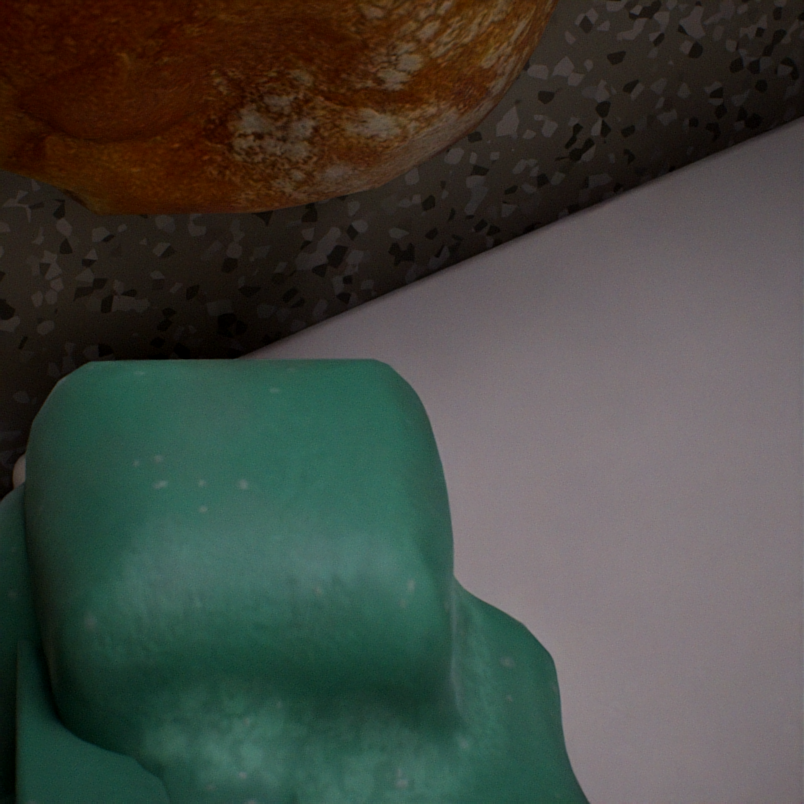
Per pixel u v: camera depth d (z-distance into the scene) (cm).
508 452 20.0
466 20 15.8
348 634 5.3
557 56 23.7
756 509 18.4
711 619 17.4
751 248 22.0
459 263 23.2
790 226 22.2
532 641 6.3
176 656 5.2
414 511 5.6
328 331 22.5
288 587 5.3
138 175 17.3
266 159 17.2
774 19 24.8
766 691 16.5
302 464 5.5
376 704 5.4
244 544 5.3
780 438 19.2
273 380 5.8
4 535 5.9
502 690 6.0
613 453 19.6
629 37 24.0
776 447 19.1
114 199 17.8
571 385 20.7
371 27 15.3
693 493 18.8
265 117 16.6
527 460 19.8
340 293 24.5
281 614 5.3
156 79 15.4
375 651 5.3
